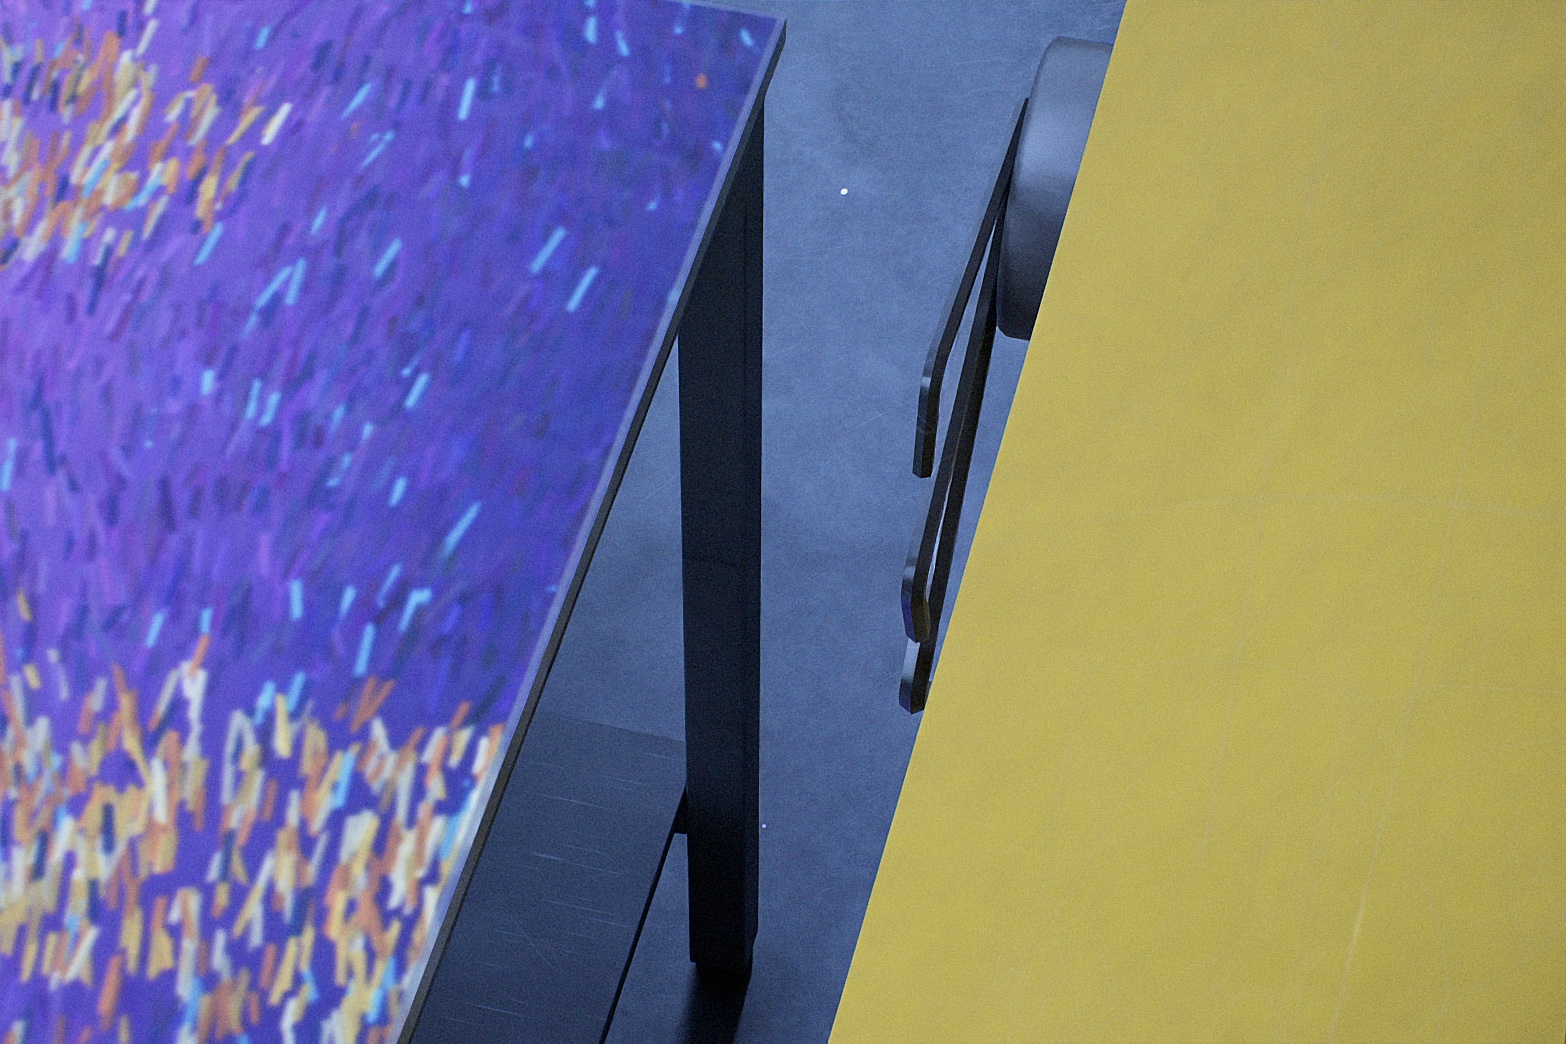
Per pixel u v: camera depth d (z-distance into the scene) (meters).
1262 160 0.551
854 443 3.003
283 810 1.619
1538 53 0.511
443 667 1.676
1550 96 0.501
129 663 1.675
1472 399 0.467
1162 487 0.511
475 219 1.878
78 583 1.708
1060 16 3.373
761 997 2.632
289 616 1.696
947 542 0.693
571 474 1.758
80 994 1.550
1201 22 0.598
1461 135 0.512
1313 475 0.483
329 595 1.705
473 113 1.933
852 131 3.261
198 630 1.689
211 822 1.614
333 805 1.621
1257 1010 0.418
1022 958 0.460
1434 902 0.407
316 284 1.845
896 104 3.287
